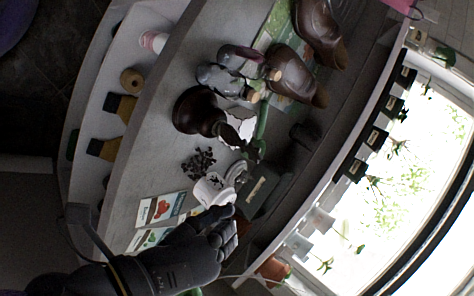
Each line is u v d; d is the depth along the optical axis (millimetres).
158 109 255
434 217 387
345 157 509
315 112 691
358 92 619
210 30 237
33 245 454
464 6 308
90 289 102
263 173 577
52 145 847
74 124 807
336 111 646
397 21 514
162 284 153
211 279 180
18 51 496
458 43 360
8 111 538
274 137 591
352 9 515
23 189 598
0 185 508
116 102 564
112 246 332
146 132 261
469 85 357
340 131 651
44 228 545
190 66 252
